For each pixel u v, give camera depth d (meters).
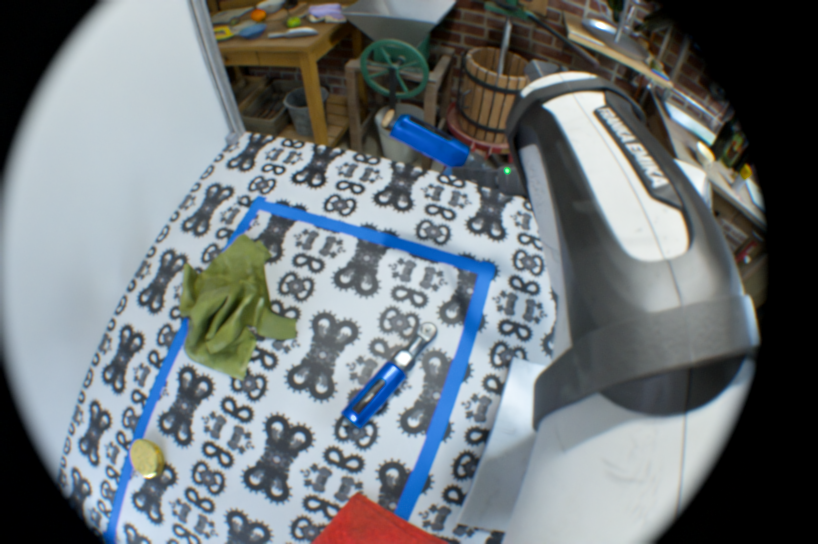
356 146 1.856
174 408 0.556
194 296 0.620
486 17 1.333
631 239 0.080
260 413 0.560
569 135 0.137
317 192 0.789
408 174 0.808
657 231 0.076
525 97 0.185
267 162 0.847
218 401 0.568
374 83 1.421
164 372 0.590
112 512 0.420
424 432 0.542
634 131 0.112
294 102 1.795
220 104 0.796
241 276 0.679
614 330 0.066
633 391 0.060
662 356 0.054
